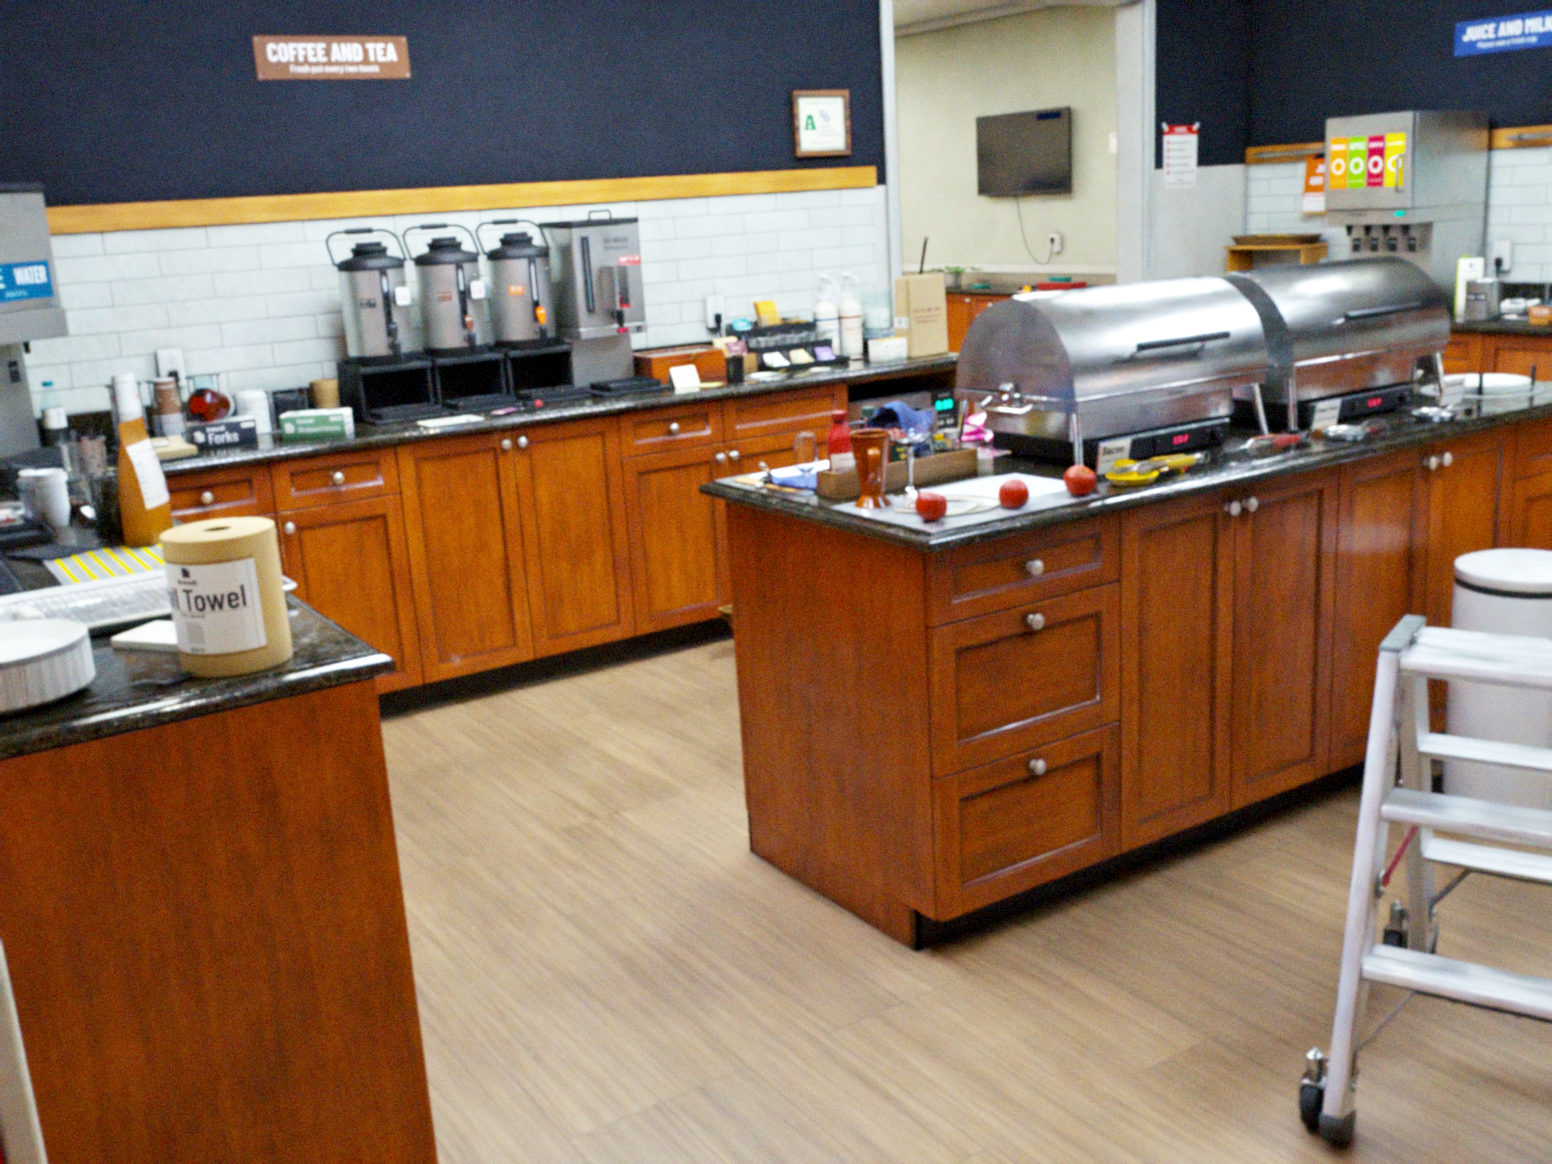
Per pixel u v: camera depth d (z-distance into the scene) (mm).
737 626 3504
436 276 4900
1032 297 3310
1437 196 6079
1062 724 3114
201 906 2161
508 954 3224
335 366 5055
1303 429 3672
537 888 3529
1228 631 3348
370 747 2257
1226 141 7170
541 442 4857
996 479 3273
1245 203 7317
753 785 3581
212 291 4800
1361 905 2412
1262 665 3446
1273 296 3586
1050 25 10365
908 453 3137
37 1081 2080
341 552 4563
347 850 2267
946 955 3109
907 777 3034
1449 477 3711
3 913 2017
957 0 6298
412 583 4698
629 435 5017
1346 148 6171
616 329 5203
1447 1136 2440
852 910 3307
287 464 4421
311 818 2227
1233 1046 2726
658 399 5027
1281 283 3641
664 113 5553
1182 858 3485
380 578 4645
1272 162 7136
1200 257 7215
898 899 3144
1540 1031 2715
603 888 3509
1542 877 2667
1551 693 3464
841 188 6026
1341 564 3526
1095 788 3214
